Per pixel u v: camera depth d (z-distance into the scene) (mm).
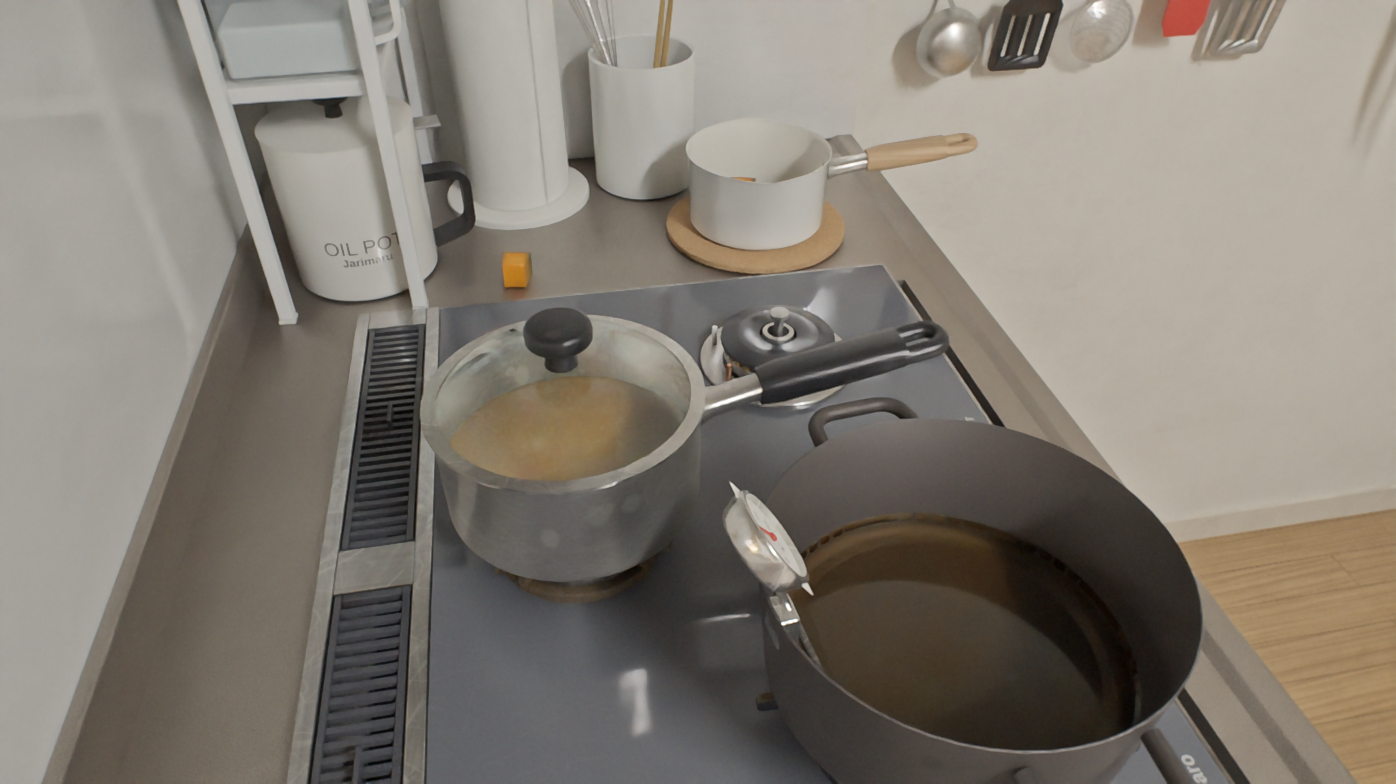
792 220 900
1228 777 496
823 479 520
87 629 510
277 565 619
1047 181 1248
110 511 551
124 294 603
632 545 532
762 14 1040
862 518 554
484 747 507
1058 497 517
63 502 500
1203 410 1583
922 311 865
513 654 553
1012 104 1169
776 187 869
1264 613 1651
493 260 922
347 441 698
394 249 846
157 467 620
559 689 535
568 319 523
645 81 941
